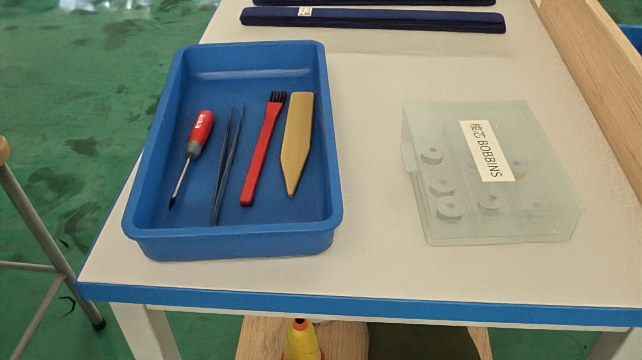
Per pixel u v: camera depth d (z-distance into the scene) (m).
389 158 0.426
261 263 0.347
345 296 0.327
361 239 0.362
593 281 0.332
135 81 1.764
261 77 0.515
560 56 0.550
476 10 0.636
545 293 0.326
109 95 1.701
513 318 0.328
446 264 0.344
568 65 0.527
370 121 0.465
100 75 1.798
